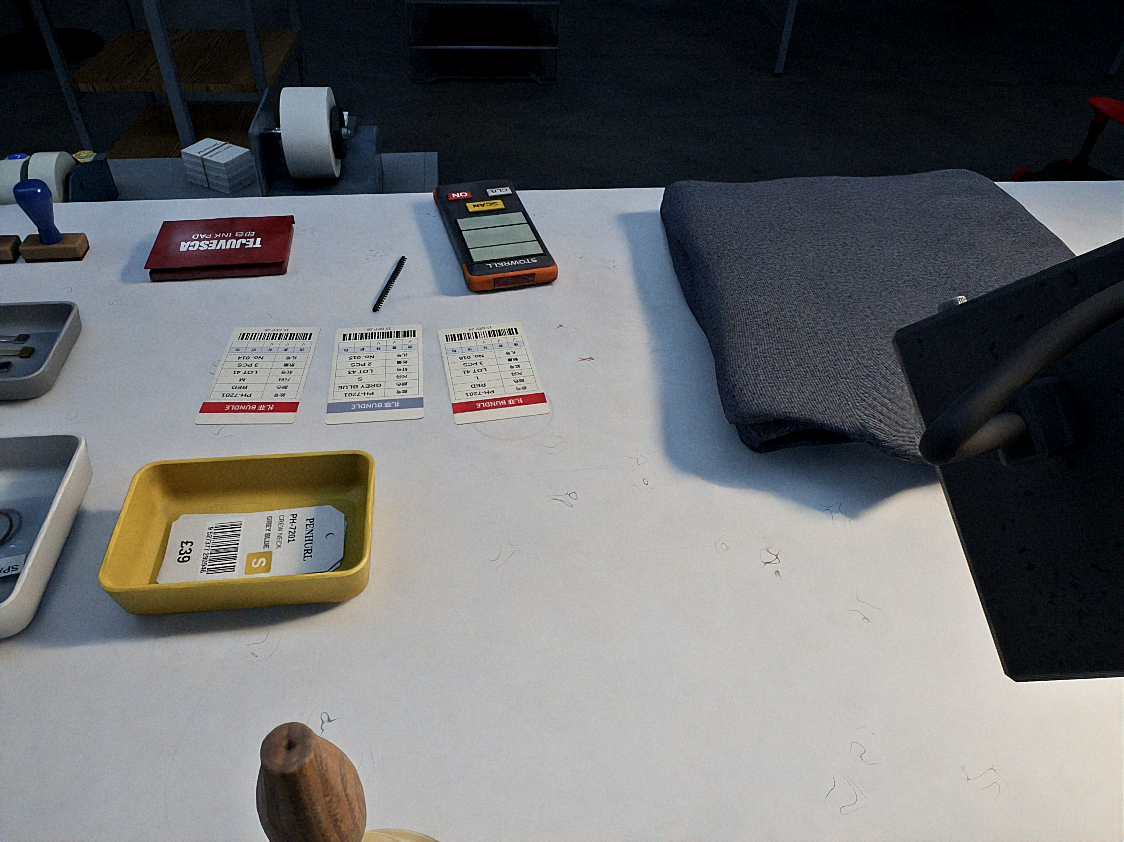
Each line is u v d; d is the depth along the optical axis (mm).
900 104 3367
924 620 408
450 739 354
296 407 508
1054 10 4556
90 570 412
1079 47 4062
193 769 339
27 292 592
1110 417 125
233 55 2173
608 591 415
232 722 355
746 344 512
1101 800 343
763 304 541
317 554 418
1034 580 136
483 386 530
